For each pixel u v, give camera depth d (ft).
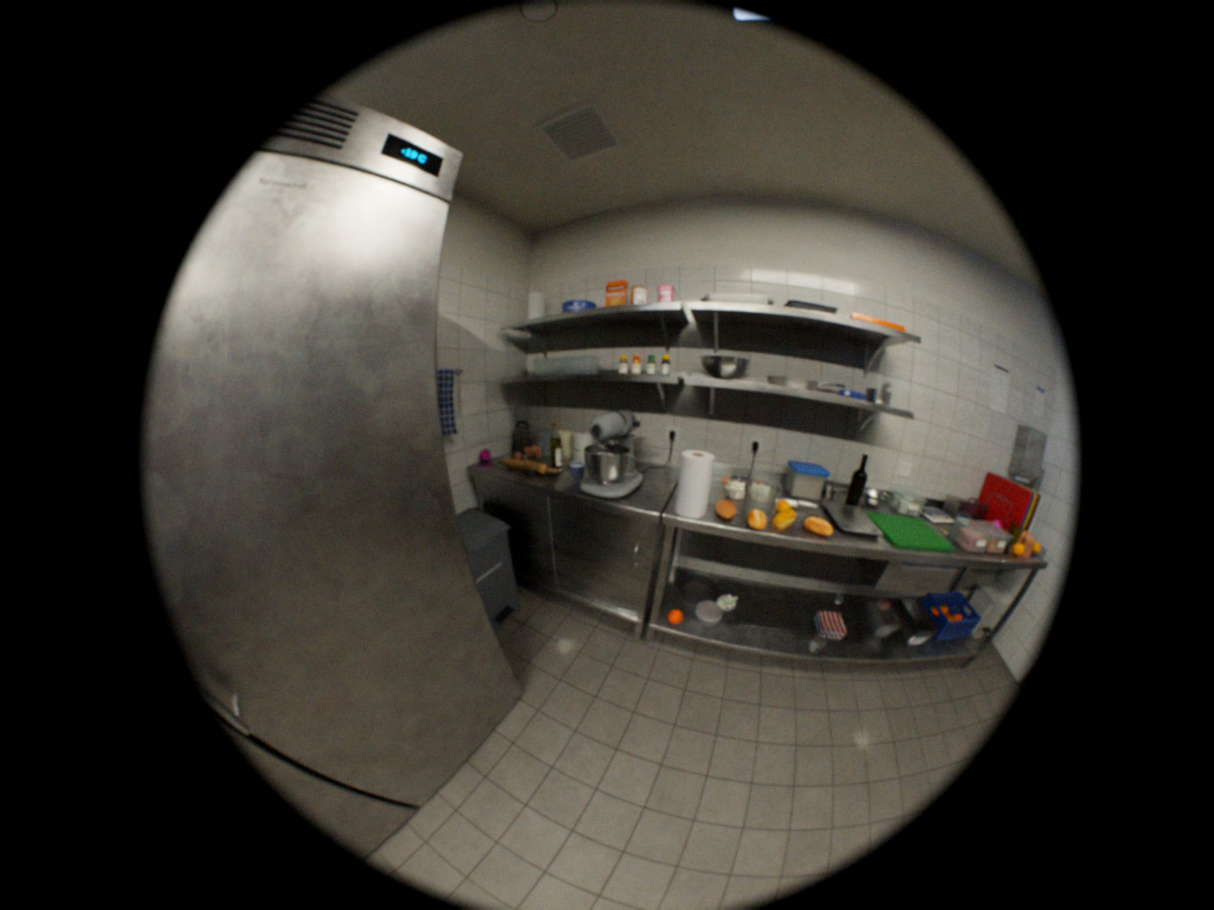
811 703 2.279
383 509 1.253
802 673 2.870
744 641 3.275
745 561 4.780
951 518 2.049
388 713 1.016
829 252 2.562
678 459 4.867
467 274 3.633
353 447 1.041
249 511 0.477
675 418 4.679
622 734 2.387
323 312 0.700
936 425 2.381
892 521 2.379
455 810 0.953
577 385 5.353
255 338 0.404
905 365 2.496
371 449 1.151
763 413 3.967
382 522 1.248
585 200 3.526
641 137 1.877
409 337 1.234
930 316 1.933
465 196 2.844
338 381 0.892
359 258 0.757
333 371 0.851
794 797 0.990
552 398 5.710
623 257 4.141
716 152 1.949
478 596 2.086
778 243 2.923
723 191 2.842
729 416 4.245
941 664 1.522
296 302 0.543
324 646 0.748
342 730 0.608
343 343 0.862
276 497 0.625
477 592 2.076
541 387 5.759
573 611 4.763
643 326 4.429
